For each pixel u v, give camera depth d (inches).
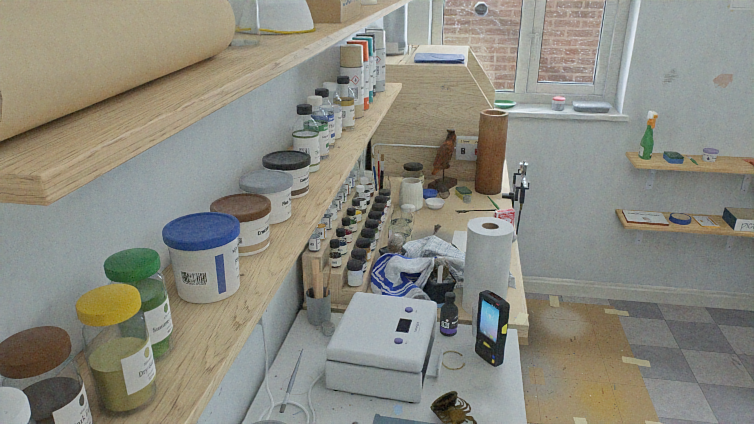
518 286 63.22
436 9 115.72
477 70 109.39
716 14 102.35
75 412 19.20
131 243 29.36
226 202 34.63
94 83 15.71
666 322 118.02
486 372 49.96
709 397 97.66
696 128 110.27
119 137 14.44
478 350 51.87
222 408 42.52
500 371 50.09
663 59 106.53
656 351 109.20
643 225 111.29
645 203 117.41
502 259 55.25
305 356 51.95
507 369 50.34
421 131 91.89
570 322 117.67
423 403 46.43
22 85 12.83
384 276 61.70
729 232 108.63
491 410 45.72
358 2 48.24
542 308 122.42
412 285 59.86
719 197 114.60
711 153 106.94
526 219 122.76
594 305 123.52
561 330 115.10
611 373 103.06
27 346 18.46
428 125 91.33
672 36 104.82
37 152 13.22
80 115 16.41
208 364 24.85
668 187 115.43
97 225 26.52
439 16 116.14
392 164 94.80
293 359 51.55
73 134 14.60
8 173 11.96
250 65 24.43
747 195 113.60
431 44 118.48
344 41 74.99
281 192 37.51
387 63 89.30
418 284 60.29
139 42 17.73
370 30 75.56
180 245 27.66
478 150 86.83
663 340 112.39
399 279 61.52
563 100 113.33
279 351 52.61
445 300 53.86
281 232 37.02
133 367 21.39
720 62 105.22
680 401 96.75
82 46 15.00
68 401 18.85
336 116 55.38
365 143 56.42
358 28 43.33
